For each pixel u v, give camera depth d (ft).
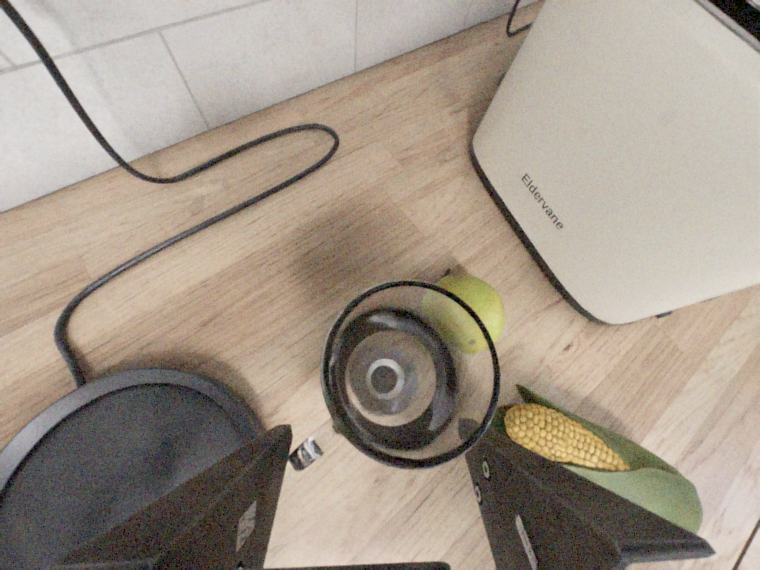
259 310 0.887
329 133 1.167
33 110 0.777
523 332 0.951
